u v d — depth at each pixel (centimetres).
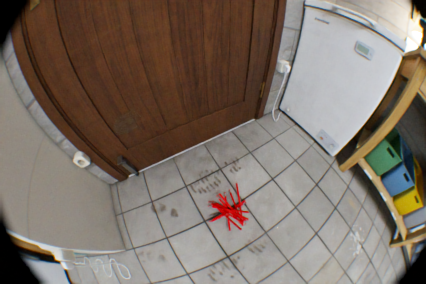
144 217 50.3
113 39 23.5
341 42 35.4
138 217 49.8
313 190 57.5
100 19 16.8
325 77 53.5
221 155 74.2
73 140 31.1
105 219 38.6
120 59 29.0
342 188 54.9
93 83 27.8
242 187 62.0
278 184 62.0
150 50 32.6
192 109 59.2
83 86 26.0
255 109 84.7
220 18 35.1
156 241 43.4
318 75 56.9
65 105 23.7
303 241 40.9
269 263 36.5
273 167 68.5
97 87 29.5
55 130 24.1
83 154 36.3
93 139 38.3
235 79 59.5
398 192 22.4
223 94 62.6
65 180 25.8
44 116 18.4
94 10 13.5
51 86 16.6
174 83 45.7
